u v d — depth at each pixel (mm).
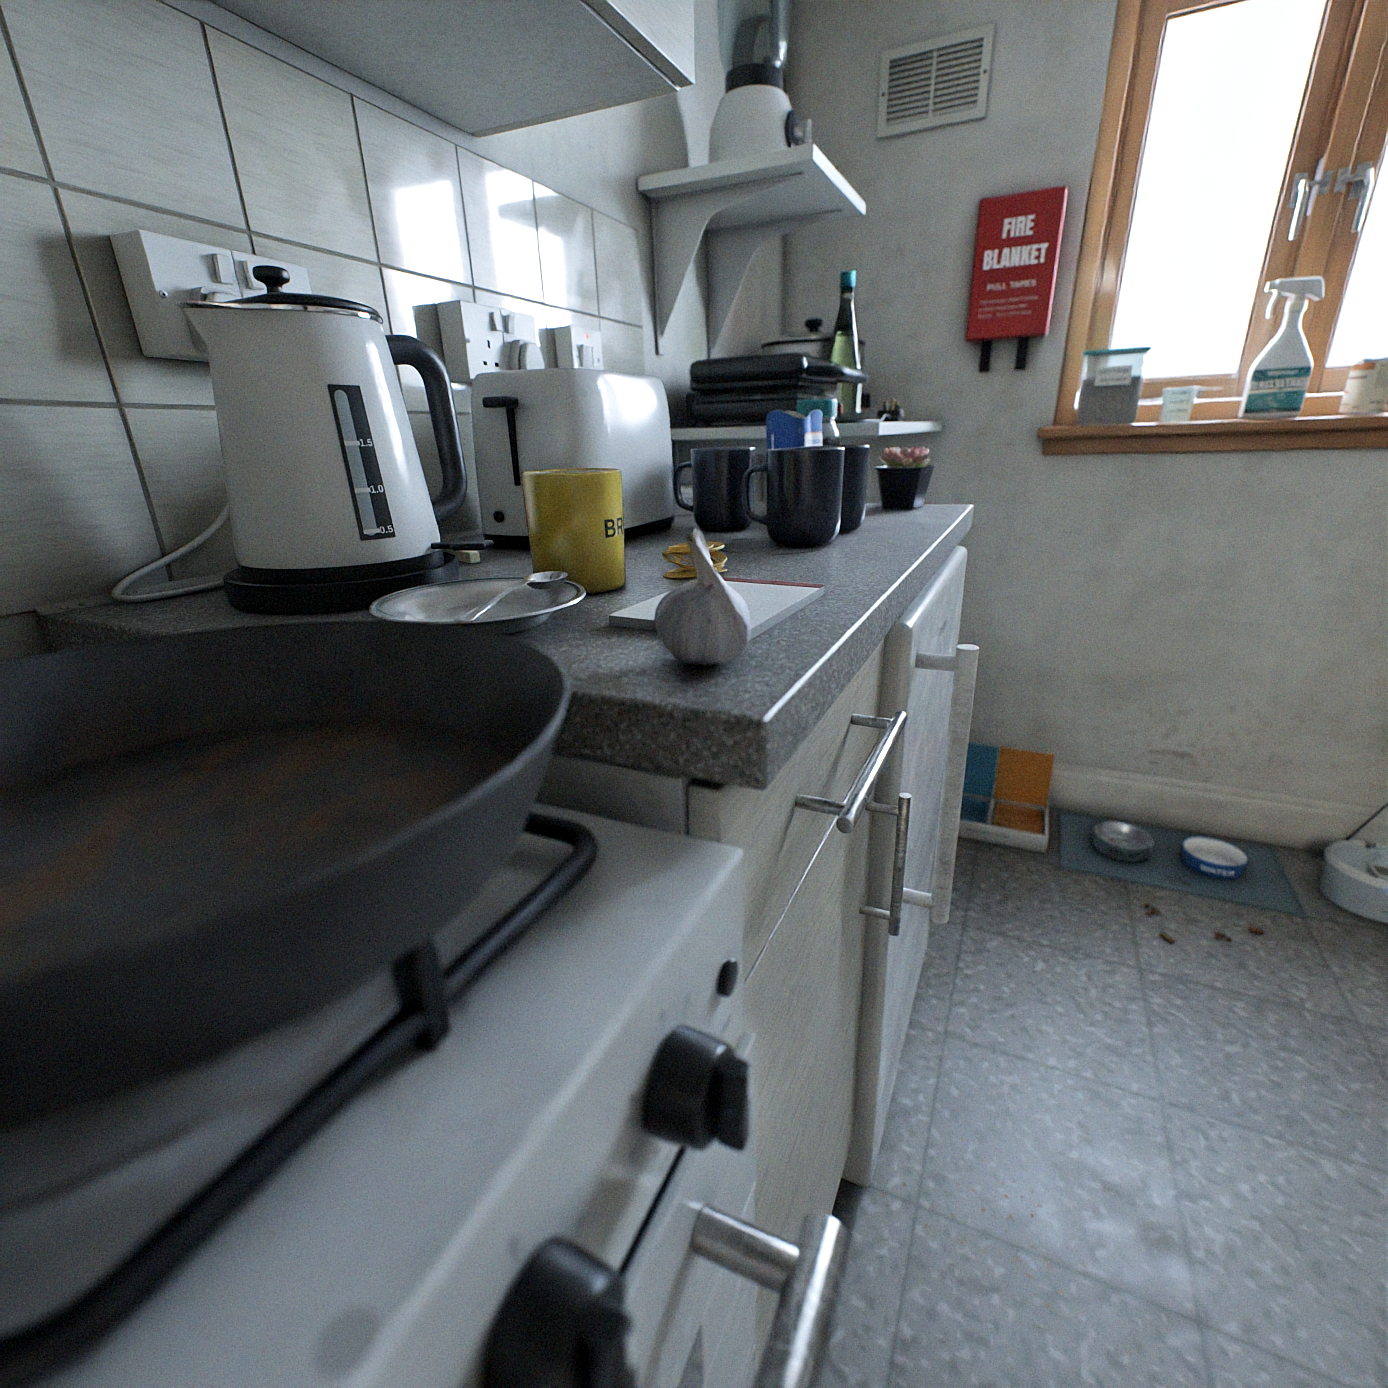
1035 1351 868
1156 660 1848
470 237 915
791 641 447
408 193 825
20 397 543
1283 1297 919
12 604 552
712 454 904
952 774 792
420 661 352
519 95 802
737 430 1299
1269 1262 956
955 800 802
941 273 1772
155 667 338
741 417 1337
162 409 626
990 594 1961
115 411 596
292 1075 214
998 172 1666
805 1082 634
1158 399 1760
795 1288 278
